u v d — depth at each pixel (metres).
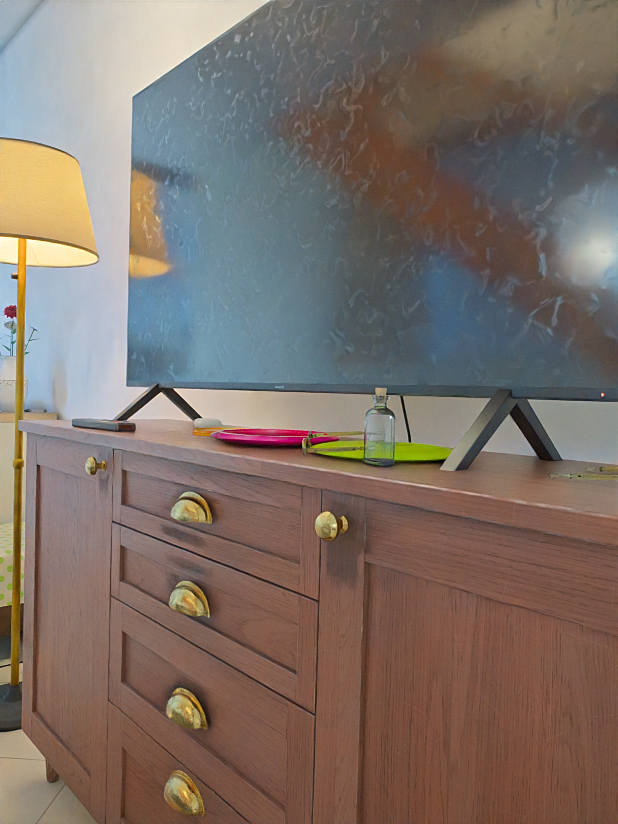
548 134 0.783
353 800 0.721
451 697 0.633
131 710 1.124
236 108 1.272
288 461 0.797
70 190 1.794
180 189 1.431
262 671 0.846
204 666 0.950
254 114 1.228
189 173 1.403
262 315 1.207
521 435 1.175
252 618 0.876
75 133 2.727
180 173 1.431
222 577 0.916
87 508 1.287
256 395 1.773
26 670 1.527
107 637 1.197
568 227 0.764
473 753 0.614
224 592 0.926
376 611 0.707
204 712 0.964
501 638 0.592
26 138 3.187
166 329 1.475
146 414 2.246
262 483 0.848
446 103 0.896
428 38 0.920
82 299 2.665
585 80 0.749
